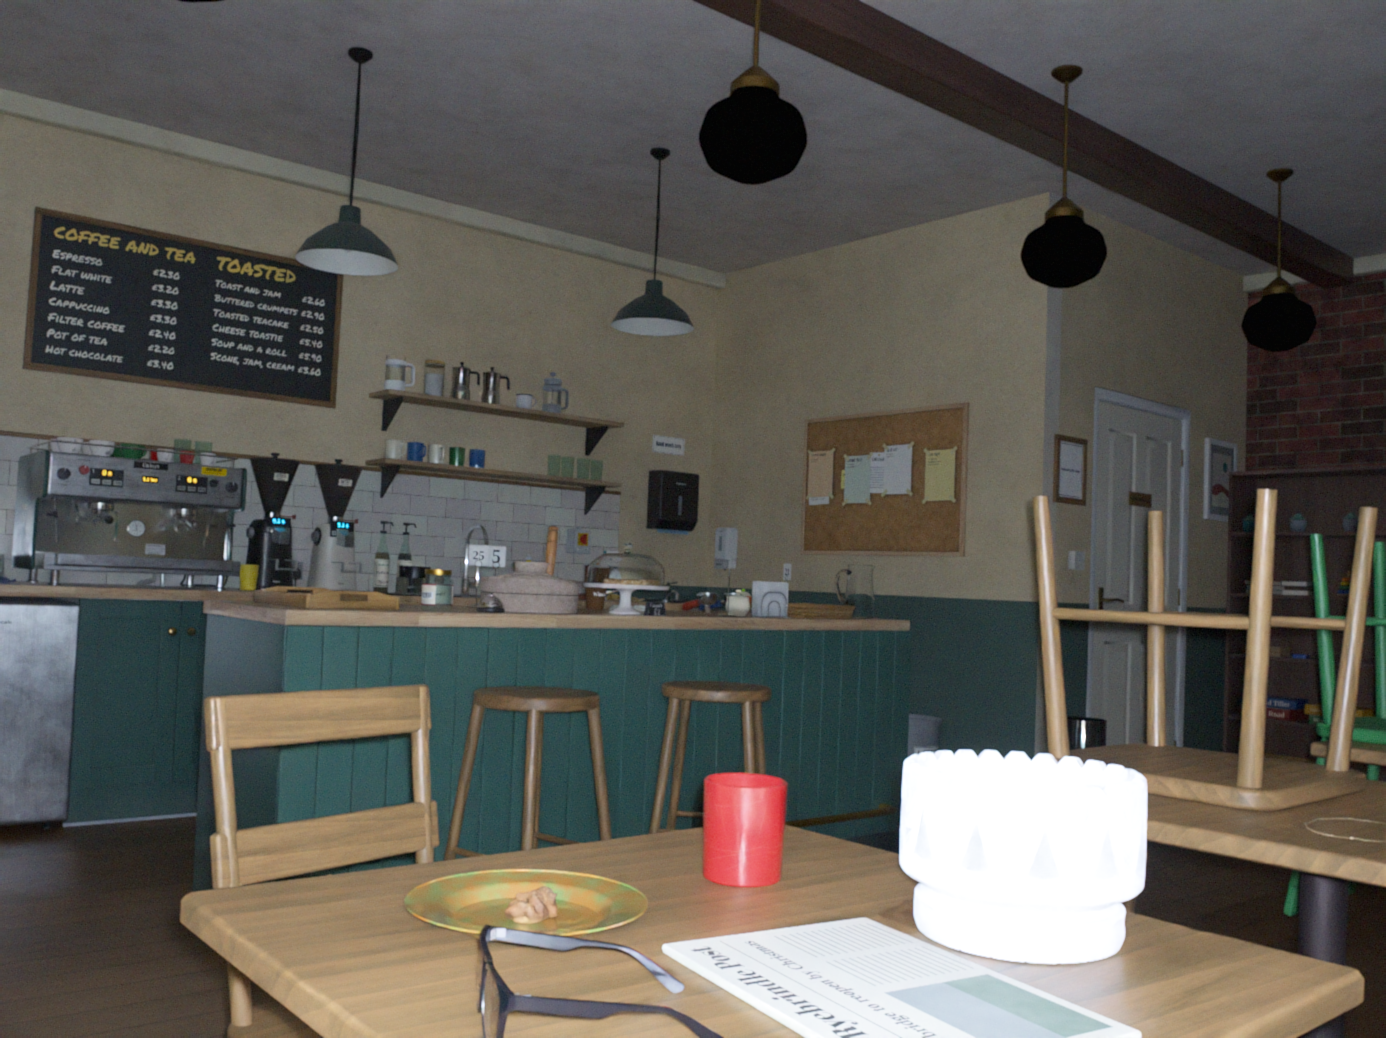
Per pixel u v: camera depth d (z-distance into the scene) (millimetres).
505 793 3481
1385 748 2437
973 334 5792
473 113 4853
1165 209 5214
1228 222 5359
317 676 3119
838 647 4395
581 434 6623
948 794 951
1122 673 5913
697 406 7167
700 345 7186
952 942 956
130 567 4524
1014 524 5546
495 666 3464
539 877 1067
